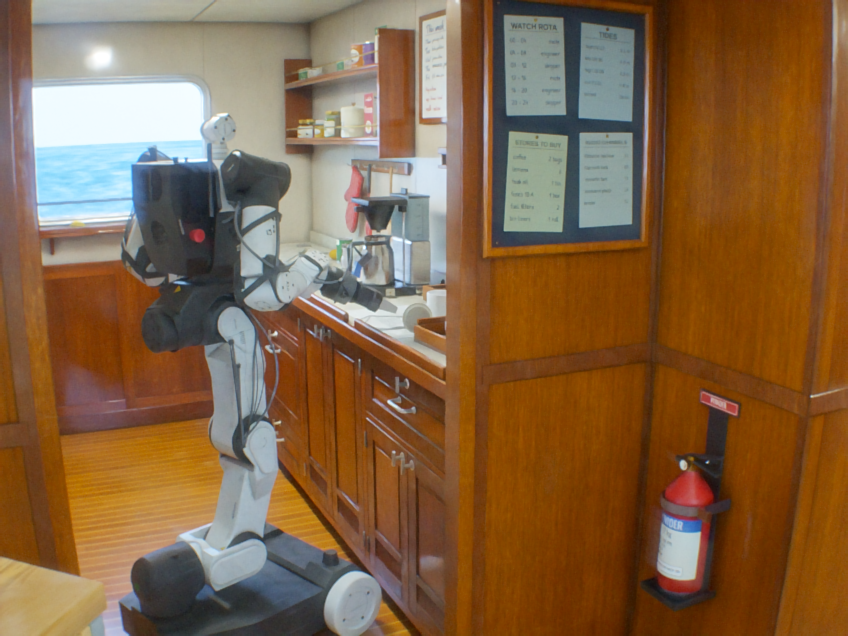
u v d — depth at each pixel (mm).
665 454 2027
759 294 1701
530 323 1875
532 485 1967
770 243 1659
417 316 2381
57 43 3743
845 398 1645
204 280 2185
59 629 797
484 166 1735
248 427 2273
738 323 1766
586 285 1921
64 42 3757
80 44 3792
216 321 2195
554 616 2084
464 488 1879
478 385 1844
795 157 1572
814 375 1587
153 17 3775
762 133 1644
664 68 1888
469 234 1761
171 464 3766
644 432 2081
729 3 1676
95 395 4147
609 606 2161
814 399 1598
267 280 1975
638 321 2008
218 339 2210
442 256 3071
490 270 1806
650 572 2111
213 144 2159
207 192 2070
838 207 1534
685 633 1992
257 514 2398
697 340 1891
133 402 4235
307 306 2861
